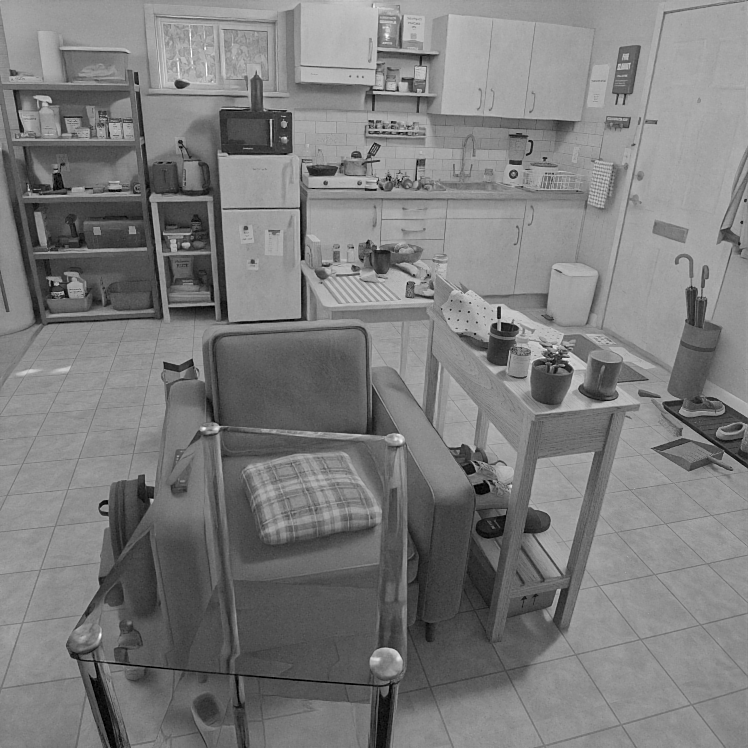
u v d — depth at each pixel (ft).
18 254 12.177
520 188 14.004
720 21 9.822
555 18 13.825
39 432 8.796
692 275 9.819
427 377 6.893
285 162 11.907
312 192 12.213
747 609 6.097
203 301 13.269
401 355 10.092
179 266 13.853
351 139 13.865
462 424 9.542
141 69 12.193
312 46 11.899
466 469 6.809
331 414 5.929
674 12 10.815
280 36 12.547
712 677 5.325
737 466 8.666
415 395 10.424
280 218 12.363
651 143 11.771
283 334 5.673
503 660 5.463
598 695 5.143
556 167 14.635
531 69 13.186
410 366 11.559
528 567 5.585
